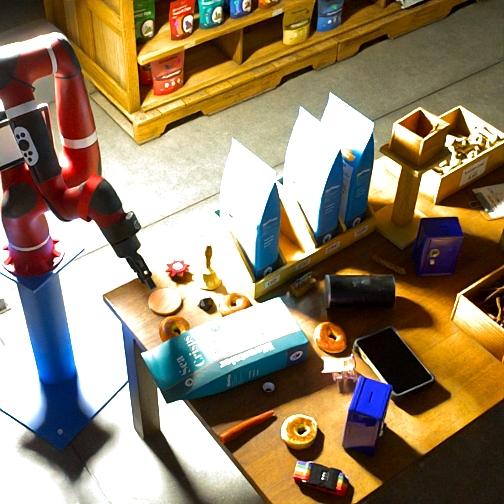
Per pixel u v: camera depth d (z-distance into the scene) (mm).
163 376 2397
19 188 2551
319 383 2455
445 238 2628
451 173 2925
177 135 4361
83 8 4227
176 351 2433
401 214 2842
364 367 2498
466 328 2584
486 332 2516
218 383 2403
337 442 2323
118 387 3278
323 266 2772
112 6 3998
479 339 2556
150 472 3046
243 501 2977
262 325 2477
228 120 4456
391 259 2800
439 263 2710
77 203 2359
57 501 2962
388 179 3073
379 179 3072
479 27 5132
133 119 4218
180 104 4311
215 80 4425
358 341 2516
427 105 4583
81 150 2577
